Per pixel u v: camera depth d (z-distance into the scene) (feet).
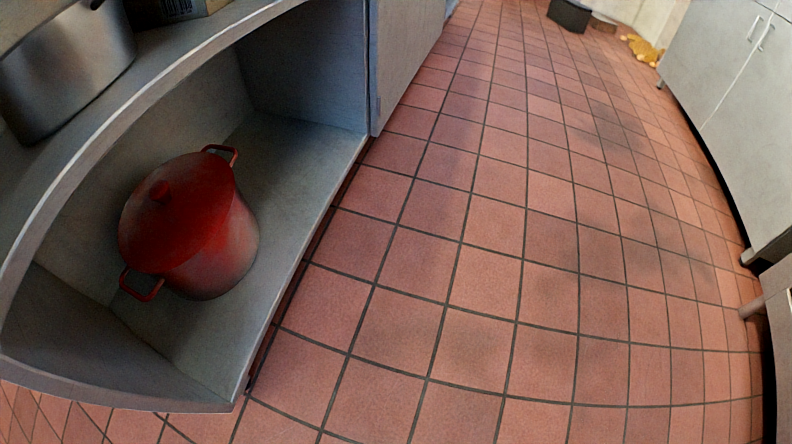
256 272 1.446
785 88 1.447
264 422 1.270
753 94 2.011
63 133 0.378
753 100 2.021
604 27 6.423
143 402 0.516
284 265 1.493
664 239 2.304
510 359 1.641
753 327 1.683
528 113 3.231
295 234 1.613
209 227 1.099
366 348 1.626
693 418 1.267
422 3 2.249
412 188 2.390
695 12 3.041
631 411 1.388
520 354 1.661
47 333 0.337
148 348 1.028
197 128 1.698
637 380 1.523
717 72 2.701
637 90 4.319
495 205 2.361
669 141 3.426
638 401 1.427
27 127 0.298
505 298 1.890
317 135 2.122
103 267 1.092
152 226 1.027
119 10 0.449
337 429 1.317
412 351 1.641
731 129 2.466
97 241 1.041
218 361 1.132
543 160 2.757
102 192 1.043
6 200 0.240
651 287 1.984
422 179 2.457
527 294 1.916
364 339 1.658
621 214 2.439
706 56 2.923
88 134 0.378
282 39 1.657
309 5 1.435
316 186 1.833
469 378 1.561
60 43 0.286
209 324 1.233
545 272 2.027
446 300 1.856
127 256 0.947
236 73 1.902
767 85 1.742
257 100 2.160
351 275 1.901
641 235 2.309
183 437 1.079
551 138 2.992
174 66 0.544
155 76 0.507
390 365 1.579
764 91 1.808
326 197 1.789
